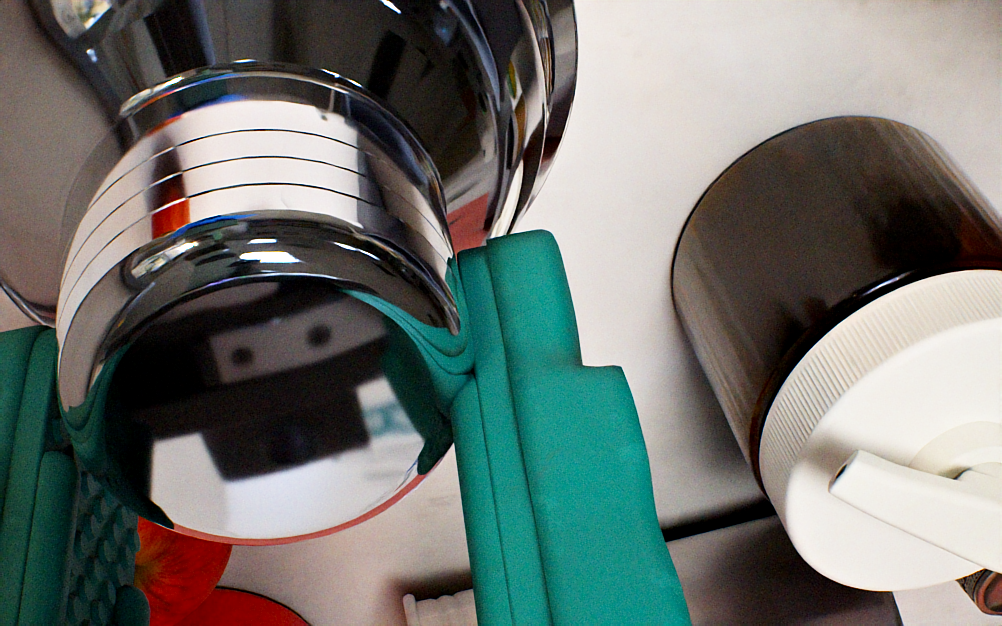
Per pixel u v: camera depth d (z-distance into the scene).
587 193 0.385
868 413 0.320
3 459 0.137
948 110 0.390
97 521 0.151
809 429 0.324
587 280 0.403
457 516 0.451
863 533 0.346
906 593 0.522
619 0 0.351
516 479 0.126
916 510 0.305
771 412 0.340
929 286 0.323
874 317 0.323
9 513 0.132
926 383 0.318
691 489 0.464
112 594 0.149
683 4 0.355
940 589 0.525
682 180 0.388
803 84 0.376
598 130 0.374
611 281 0.405
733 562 0.427
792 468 0.330
